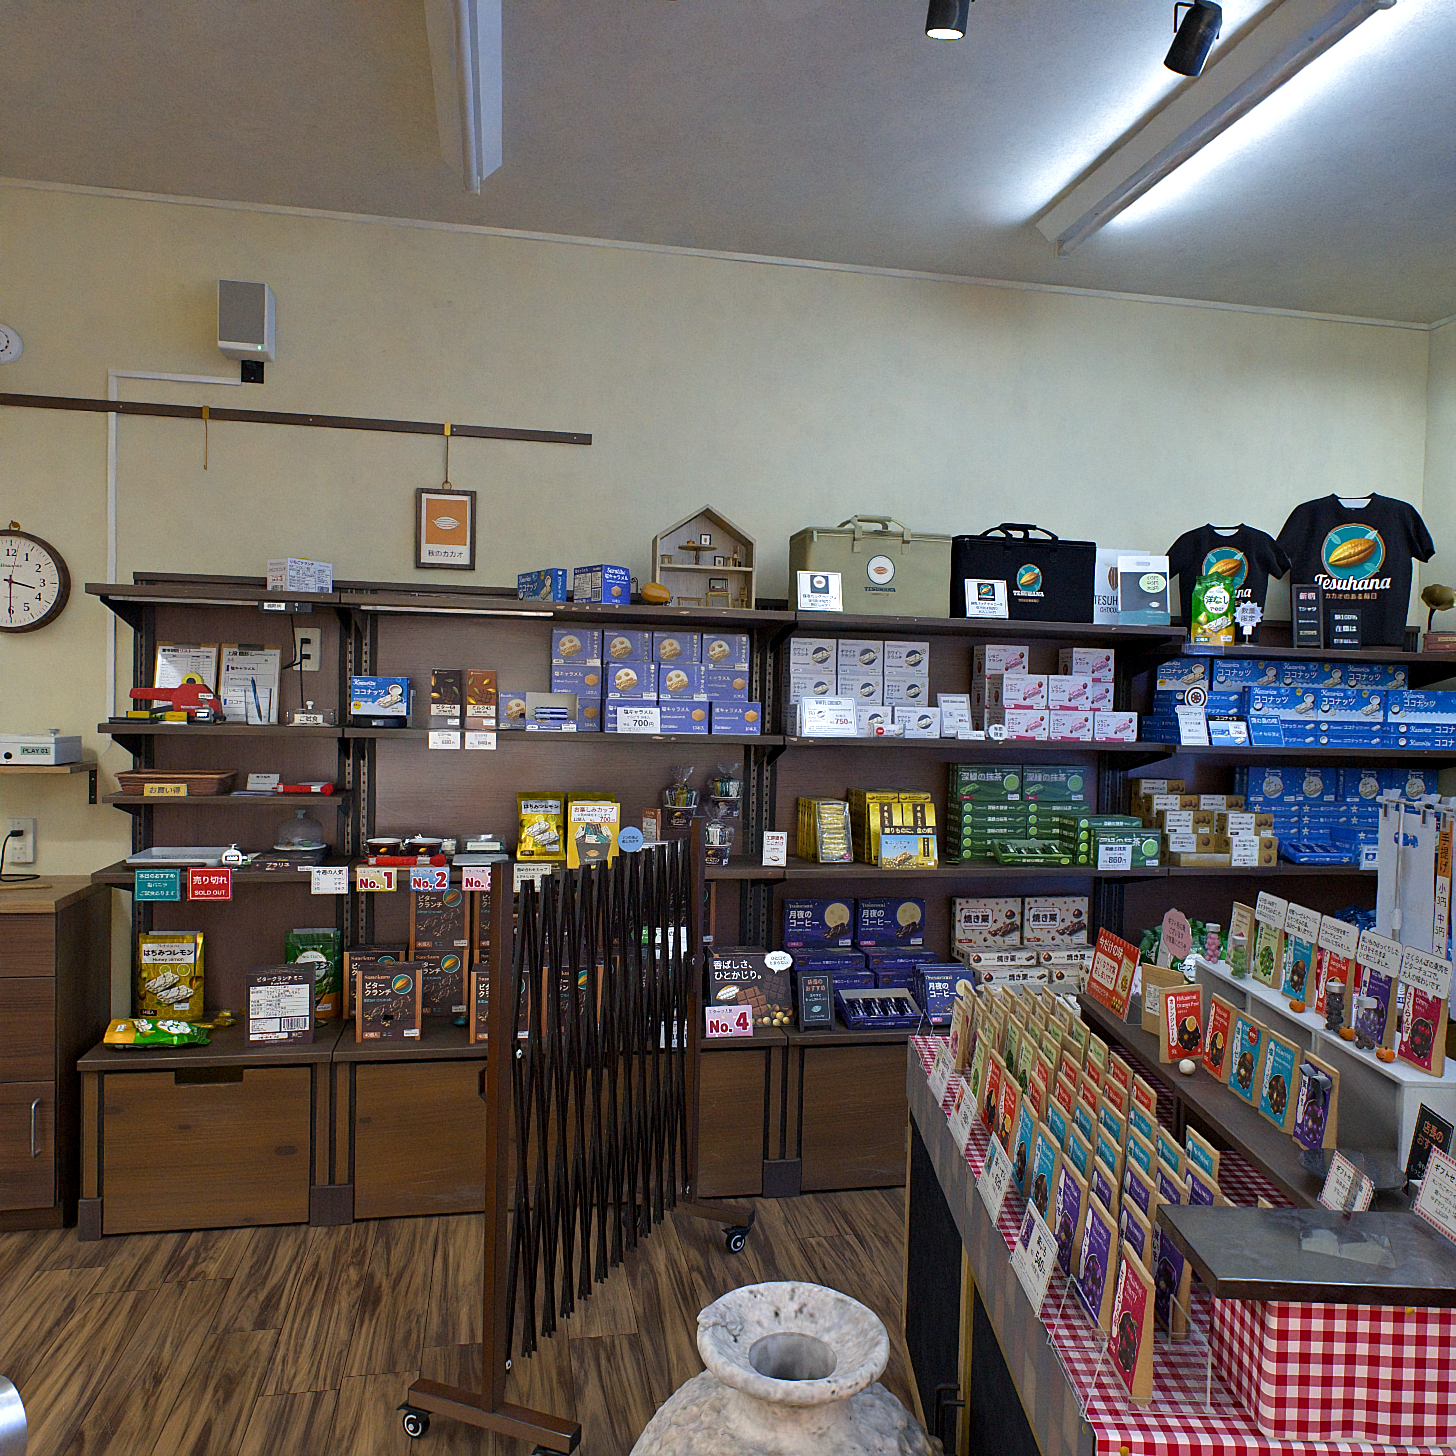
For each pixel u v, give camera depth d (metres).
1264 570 3.576
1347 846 3.573
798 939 3.436
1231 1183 1.601
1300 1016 1.802
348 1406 2.147
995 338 3.571
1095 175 2.829
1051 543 3.260
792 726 3.271
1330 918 1.814
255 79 2.498
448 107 2.526
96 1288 2.547
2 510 3.045
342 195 3.068
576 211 3.134
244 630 3.155
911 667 3.401
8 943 2.722
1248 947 2.094
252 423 3.158
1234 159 2.751
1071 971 3.424
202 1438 2.045
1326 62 2.334
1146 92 2.464
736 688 3.298
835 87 2.473
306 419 3.170
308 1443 2.038
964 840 3.427
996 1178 1.481
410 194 3.052
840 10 2.199
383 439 3.227
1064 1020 2.063
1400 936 1.871
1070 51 2.317
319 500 3.200
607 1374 2.269
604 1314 2.490
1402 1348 1.026
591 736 3.060
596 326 3.330
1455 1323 1.025
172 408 3.102
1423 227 3.106
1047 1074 1.730
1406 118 2.544
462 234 3.248
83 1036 2.936
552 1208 2.196
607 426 3.348
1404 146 2.669
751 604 3.113
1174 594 3.725
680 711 3.157
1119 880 3.590
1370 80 2.396
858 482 3.502
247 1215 2.838
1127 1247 1.147
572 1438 1.928
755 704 3.198
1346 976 1.750
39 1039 2.744
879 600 3.177
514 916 3.030
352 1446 2.033
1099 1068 1.728
